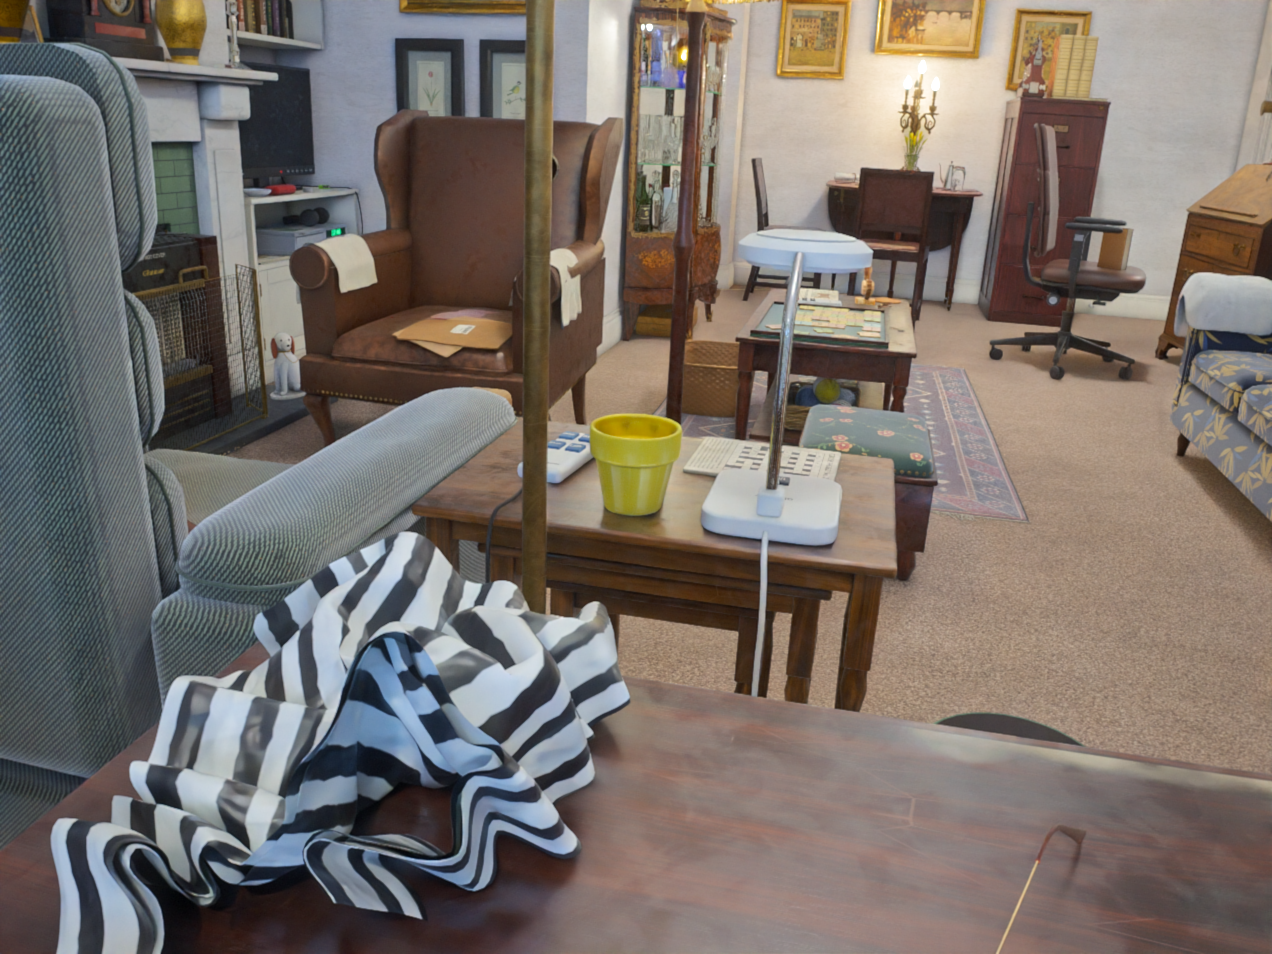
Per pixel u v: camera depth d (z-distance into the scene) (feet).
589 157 9.744
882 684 6.368
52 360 2.727
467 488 3.844
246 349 11.060
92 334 2.824
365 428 4.254
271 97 12.994
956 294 22.040
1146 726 6.004
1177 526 9.314
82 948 1.052
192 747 1.339
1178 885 1.259
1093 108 18.255
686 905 1.200
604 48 13.719
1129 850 1.322
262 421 10.819
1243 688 6.478
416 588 1.640
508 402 4.991
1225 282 10.706
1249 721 6.092
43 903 1.143
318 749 1.149
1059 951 1.148
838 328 9.886
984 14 20.199
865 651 3.467
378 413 11.721
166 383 9.276
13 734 3.179
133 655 3.155
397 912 1.110
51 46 2.791
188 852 1.125
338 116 14.062
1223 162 20.032
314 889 1.194
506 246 10.389
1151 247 20.865
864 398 11.411
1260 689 6.472
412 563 1.658
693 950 1.132
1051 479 10.489
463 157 10.396
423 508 3.650
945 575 8.026
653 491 3.612
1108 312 21.418
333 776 1.192
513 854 1.272
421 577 1.655
